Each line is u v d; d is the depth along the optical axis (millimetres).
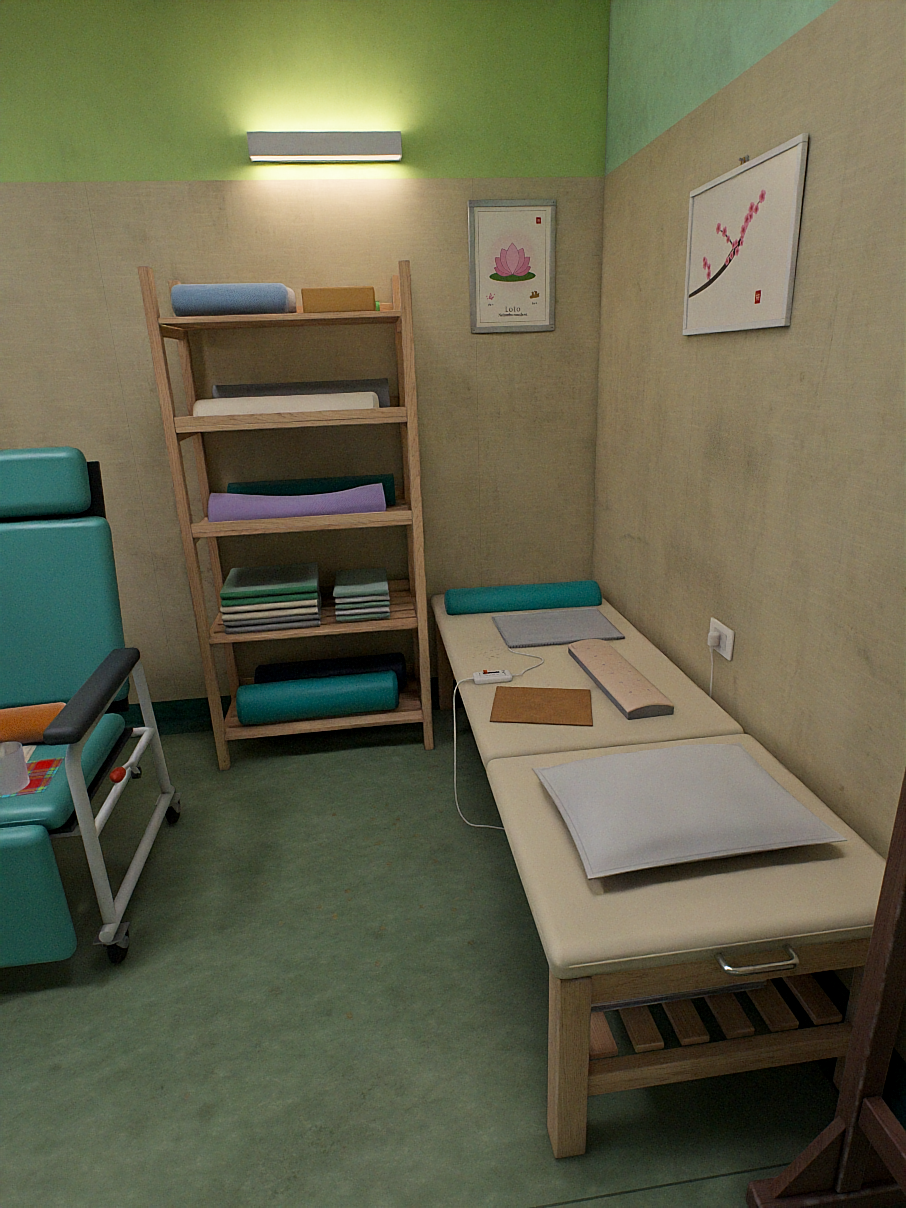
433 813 2305
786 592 1606
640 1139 1324
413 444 2309
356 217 2451
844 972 1502
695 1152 1299
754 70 1576
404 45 2311
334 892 1975
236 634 2474
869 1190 1188
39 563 2006
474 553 2898
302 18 2253
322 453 2692
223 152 2342
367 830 2233
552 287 2597
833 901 1206
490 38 2335
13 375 2471
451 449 2750
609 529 2739
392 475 2599
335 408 2290
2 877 1564
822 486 1452
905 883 973
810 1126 1335
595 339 2687
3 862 1553
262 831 2248
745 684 1816
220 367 2549
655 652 2240
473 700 1972
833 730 1477
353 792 2435
